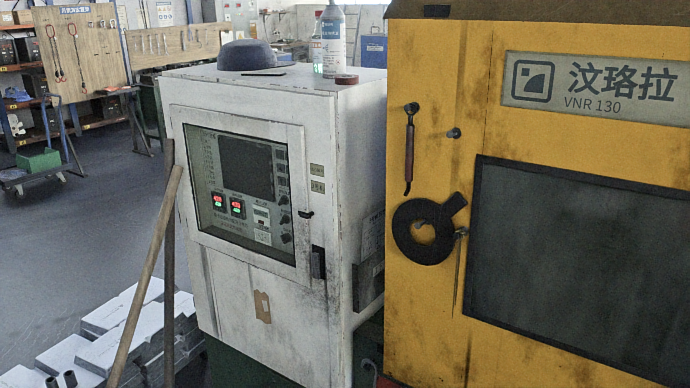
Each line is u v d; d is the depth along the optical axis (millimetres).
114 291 3244
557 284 921
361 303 1437
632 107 748
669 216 865
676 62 696
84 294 3216
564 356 957
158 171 5433
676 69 698
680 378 942
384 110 1357
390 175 1063
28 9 6546
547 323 966
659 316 930
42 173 4843
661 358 952
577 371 950
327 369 1502
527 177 998
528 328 988
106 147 6349
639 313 951
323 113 1185
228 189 1585
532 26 798
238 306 1680
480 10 853
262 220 1522
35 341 2776
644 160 764
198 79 1451
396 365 1242
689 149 723
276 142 1290
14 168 4997
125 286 3298
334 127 1201
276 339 1610
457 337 1098
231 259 1612
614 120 771
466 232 993
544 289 940
